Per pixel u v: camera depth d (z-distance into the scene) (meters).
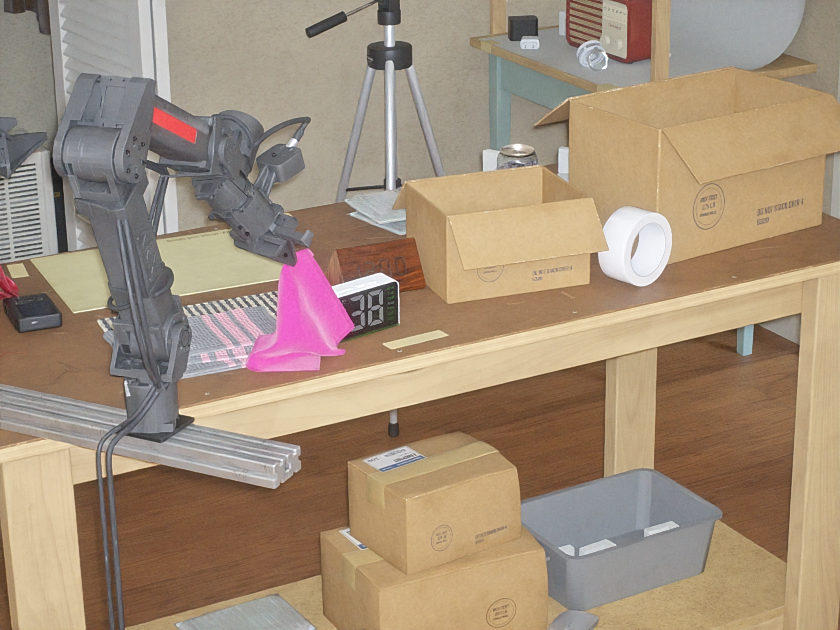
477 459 3.121
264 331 2.672
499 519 3.109
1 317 2.775
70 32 4.446
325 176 4.907
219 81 4.687
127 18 4.220
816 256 2.963
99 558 3.936
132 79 2.151
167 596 3.788
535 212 2.783
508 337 2.692
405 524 3.008
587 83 4.523
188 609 3.740
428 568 3.056
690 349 4.919
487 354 2.782
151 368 2.246
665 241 2.863
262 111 4.767
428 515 3.024
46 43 5.290
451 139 5.054
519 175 2.956
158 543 3.993
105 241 2.202
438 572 3.047
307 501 4.161
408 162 5.012
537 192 2.976
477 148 5.101
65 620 2.533
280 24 4.720
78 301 2.824
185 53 4.622
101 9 4.313
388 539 3.059
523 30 4.890
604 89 4.466
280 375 2.564
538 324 2.719
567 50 4.803
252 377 2.559
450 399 4.651
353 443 4.429
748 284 2.876
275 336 2.594
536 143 5.187
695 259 2.959
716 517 3.292
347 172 4.585
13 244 4.818
